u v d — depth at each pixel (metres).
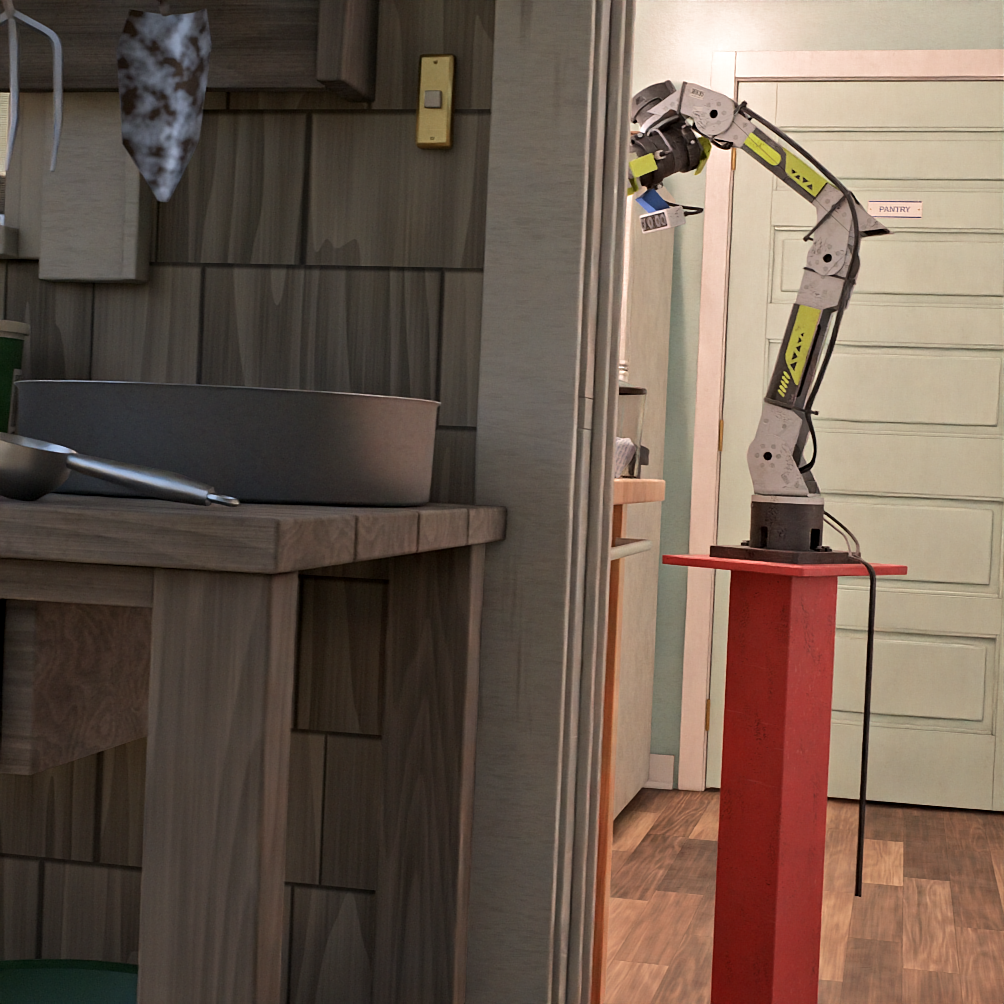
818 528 2.287
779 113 5.047
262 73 1.493
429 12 1.526
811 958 2.314
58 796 1.611
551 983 1.507
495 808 1.505
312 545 1.011
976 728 4.961
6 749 1.046
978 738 4.945
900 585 5.003
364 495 1.260
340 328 1.547
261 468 1.216
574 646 1.506
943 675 4.970
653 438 4.828
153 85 1.325
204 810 0.987
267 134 1.560
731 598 2.316
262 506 1.170
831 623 2.311
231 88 1.502
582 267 1.489
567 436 1.488
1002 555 4.928
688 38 5.099
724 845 2.318
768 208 5.057
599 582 1.591
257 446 1.214
